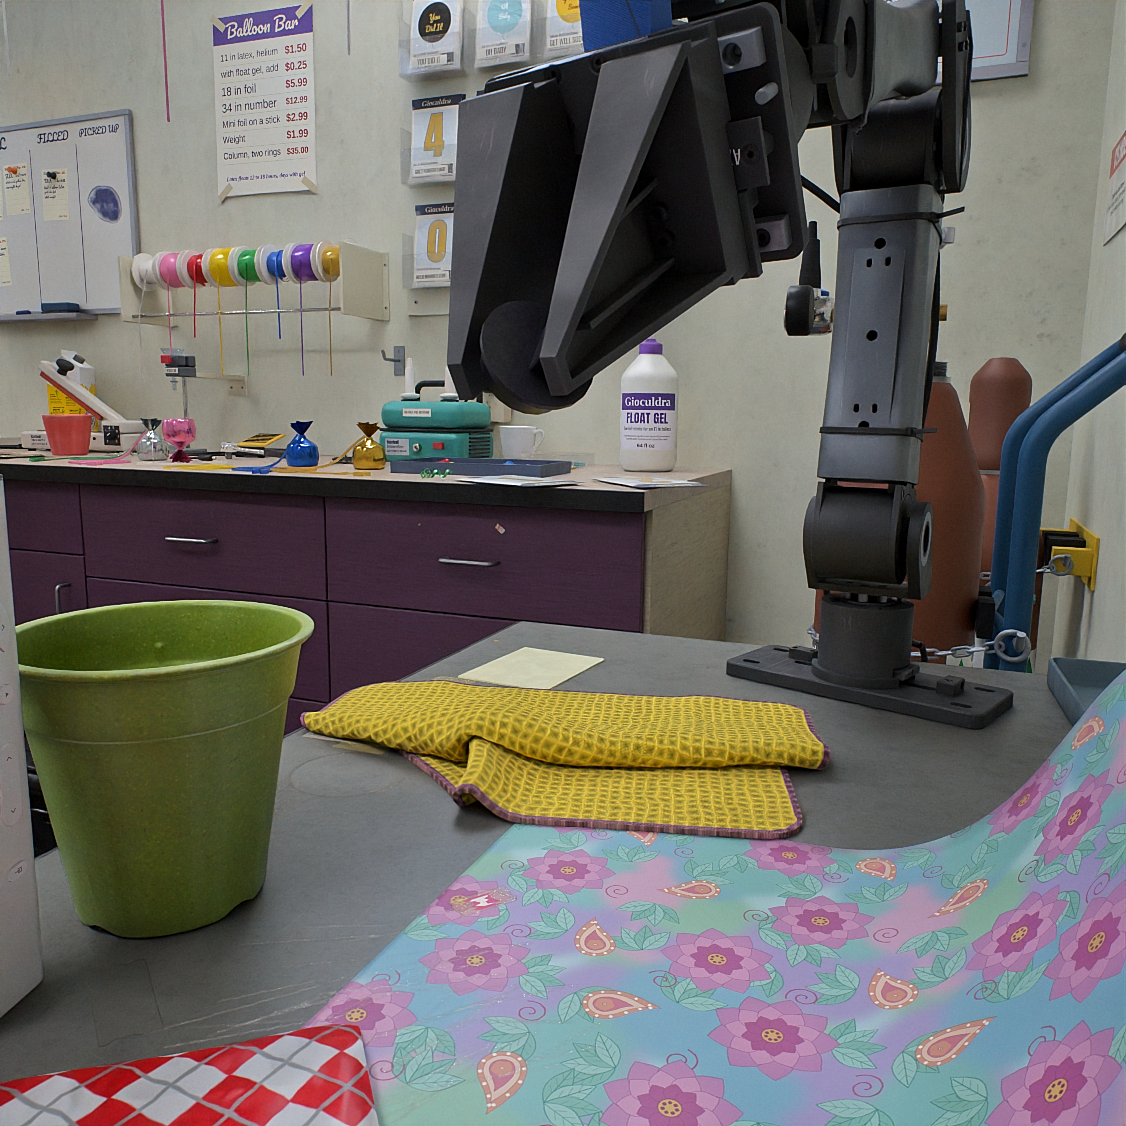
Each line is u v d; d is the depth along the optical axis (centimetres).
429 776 50.7
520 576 153.2
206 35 232.8
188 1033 29.7
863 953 33.9
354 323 228.9
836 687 65.0
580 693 64.9
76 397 239.1
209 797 34.1
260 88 228.7
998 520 114.2
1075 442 170.8
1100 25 163.7
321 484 161.7
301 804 47.0
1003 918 31.6
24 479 188.5
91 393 254.9
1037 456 88.1
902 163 60.6
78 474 182.8
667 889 39.0
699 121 25.6
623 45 27.4
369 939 35.1
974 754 55.0
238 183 235.1
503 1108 26.6
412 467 172.4
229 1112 25.7
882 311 61.2
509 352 25.0
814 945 34.9
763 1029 30.2
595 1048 29.2
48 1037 29.4
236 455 223.7
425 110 211.0
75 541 189.8
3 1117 25.2
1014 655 91.3
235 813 35.2
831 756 54.4
